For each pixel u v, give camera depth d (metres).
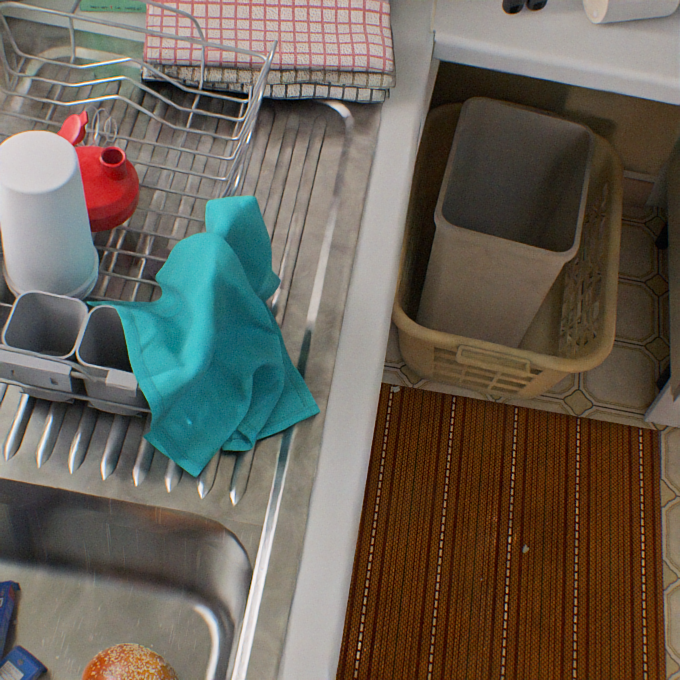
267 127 1.283
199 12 1.278
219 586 1.098
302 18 1.292
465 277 2.001
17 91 1.270
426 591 1.944
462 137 2.125
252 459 1.051
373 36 1.289
